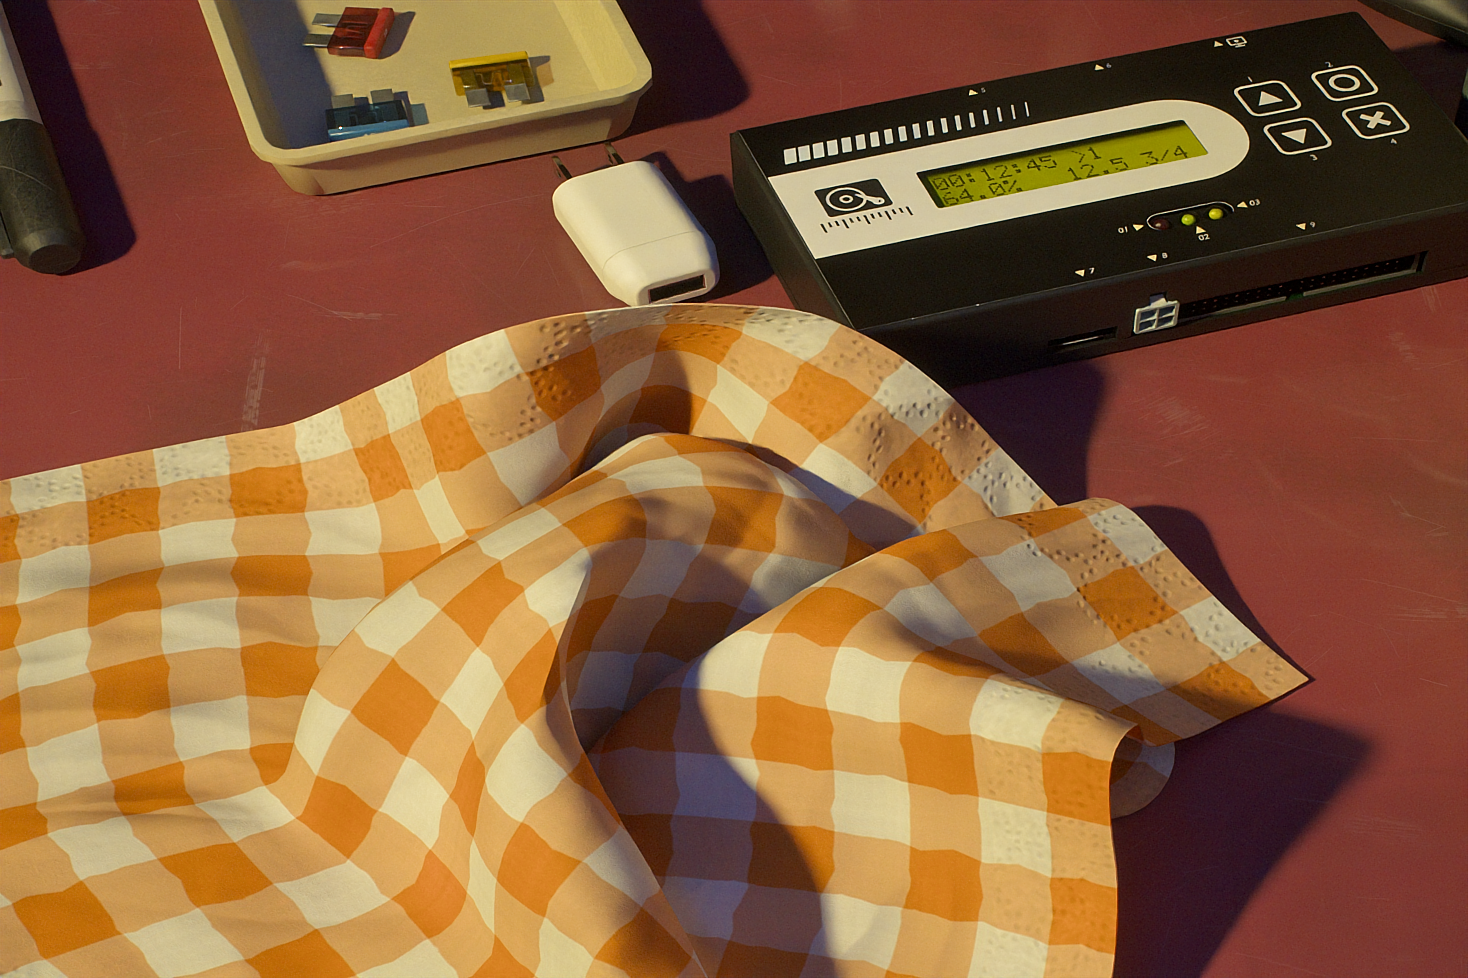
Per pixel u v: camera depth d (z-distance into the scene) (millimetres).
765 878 538
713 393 591
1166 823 546
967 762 518
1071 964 509
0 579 597
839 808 537
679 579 552
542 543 540
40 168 666
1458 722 560
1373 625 577
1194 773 554
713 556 553
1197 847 542
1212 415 618
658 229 638
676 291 641
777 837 541
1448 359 627
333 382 635
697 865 542
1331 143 634
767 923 533
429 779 535
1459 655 571
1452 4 692
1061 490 605
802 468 576
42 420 630
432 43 710
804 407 573
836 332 567
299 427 617
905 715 522
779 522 559
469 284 654
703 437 600
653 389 597
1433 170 627
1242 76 651
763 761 540
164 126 697
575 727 553
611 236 638
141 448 623
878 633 533
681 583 553
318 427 613
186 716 568
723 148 683
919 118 644
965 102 647
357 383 634
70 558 600
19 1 733
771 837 541
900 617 540
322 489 610
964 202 628
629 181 650
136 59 715
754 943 530
